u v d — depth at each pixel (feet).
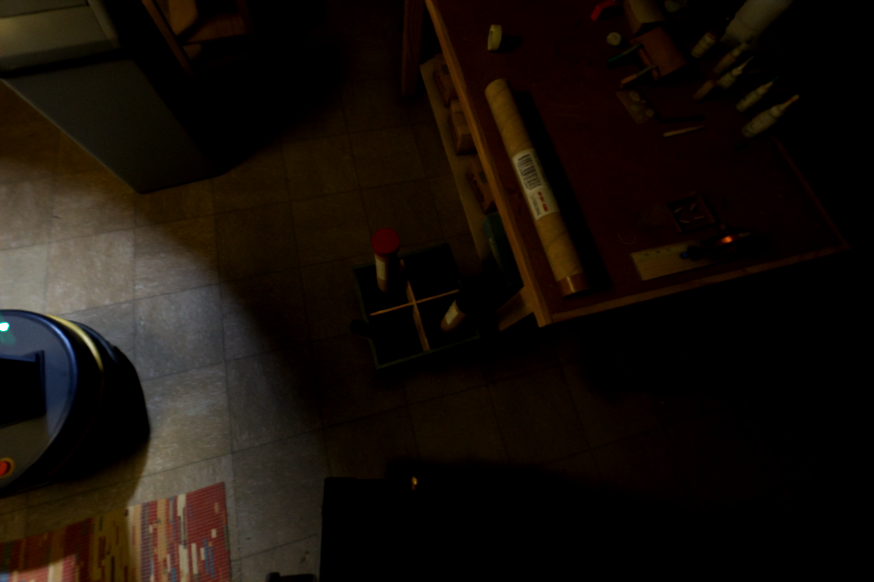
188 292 4.677
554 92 3.003
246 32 5.646
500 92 2.710
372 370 4.537
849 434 4.749
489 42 3.070
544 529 4.109
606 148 2.849
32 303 4.479
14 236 4.738
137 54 3.482
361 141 5.672
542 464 4.333
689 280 2.521
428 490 3.371
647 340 4.446
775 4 3.456
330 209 5.235
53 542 3.707
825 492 4.485
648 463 4.432
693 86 3.156
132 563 3.704
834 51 6.204
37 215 4.857
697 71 3.223
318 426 4.276
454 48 3.079
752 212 2.756
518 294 3.061
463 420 4.427
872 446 4.721
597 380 4.639
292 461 4.134
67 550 3.698
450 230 5.278
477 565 2.541
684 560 4.118
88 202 4.976
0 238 4.715
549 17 3.304
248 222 5.066
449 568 2.489
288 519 3.947
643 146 2.886
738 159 2.920
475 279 5.054
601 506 4.234
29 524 3.753
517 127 2.604
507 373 4.658
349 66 6.163
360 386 4.462
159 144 4.426
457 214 5.375
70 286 4.583
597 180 2.740
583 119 2.930
